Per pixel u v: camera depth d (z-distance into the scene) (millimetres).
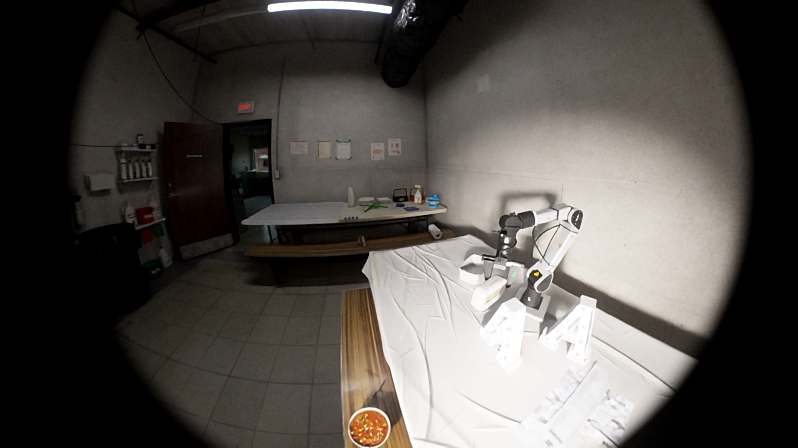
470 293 631
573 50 611
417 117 2804
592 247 589
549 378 191
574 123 708
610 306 403
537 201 985
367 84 2520
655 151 316
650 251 300
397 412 272
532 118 993
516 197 1170
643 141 365
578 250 667
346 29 2031
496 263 422
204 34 1097
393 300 616
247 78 1884
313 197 2368
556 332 286
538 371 224
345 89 2422
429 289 685
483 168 1548
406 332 450
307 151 2308
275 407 279
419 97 2796
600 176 583
